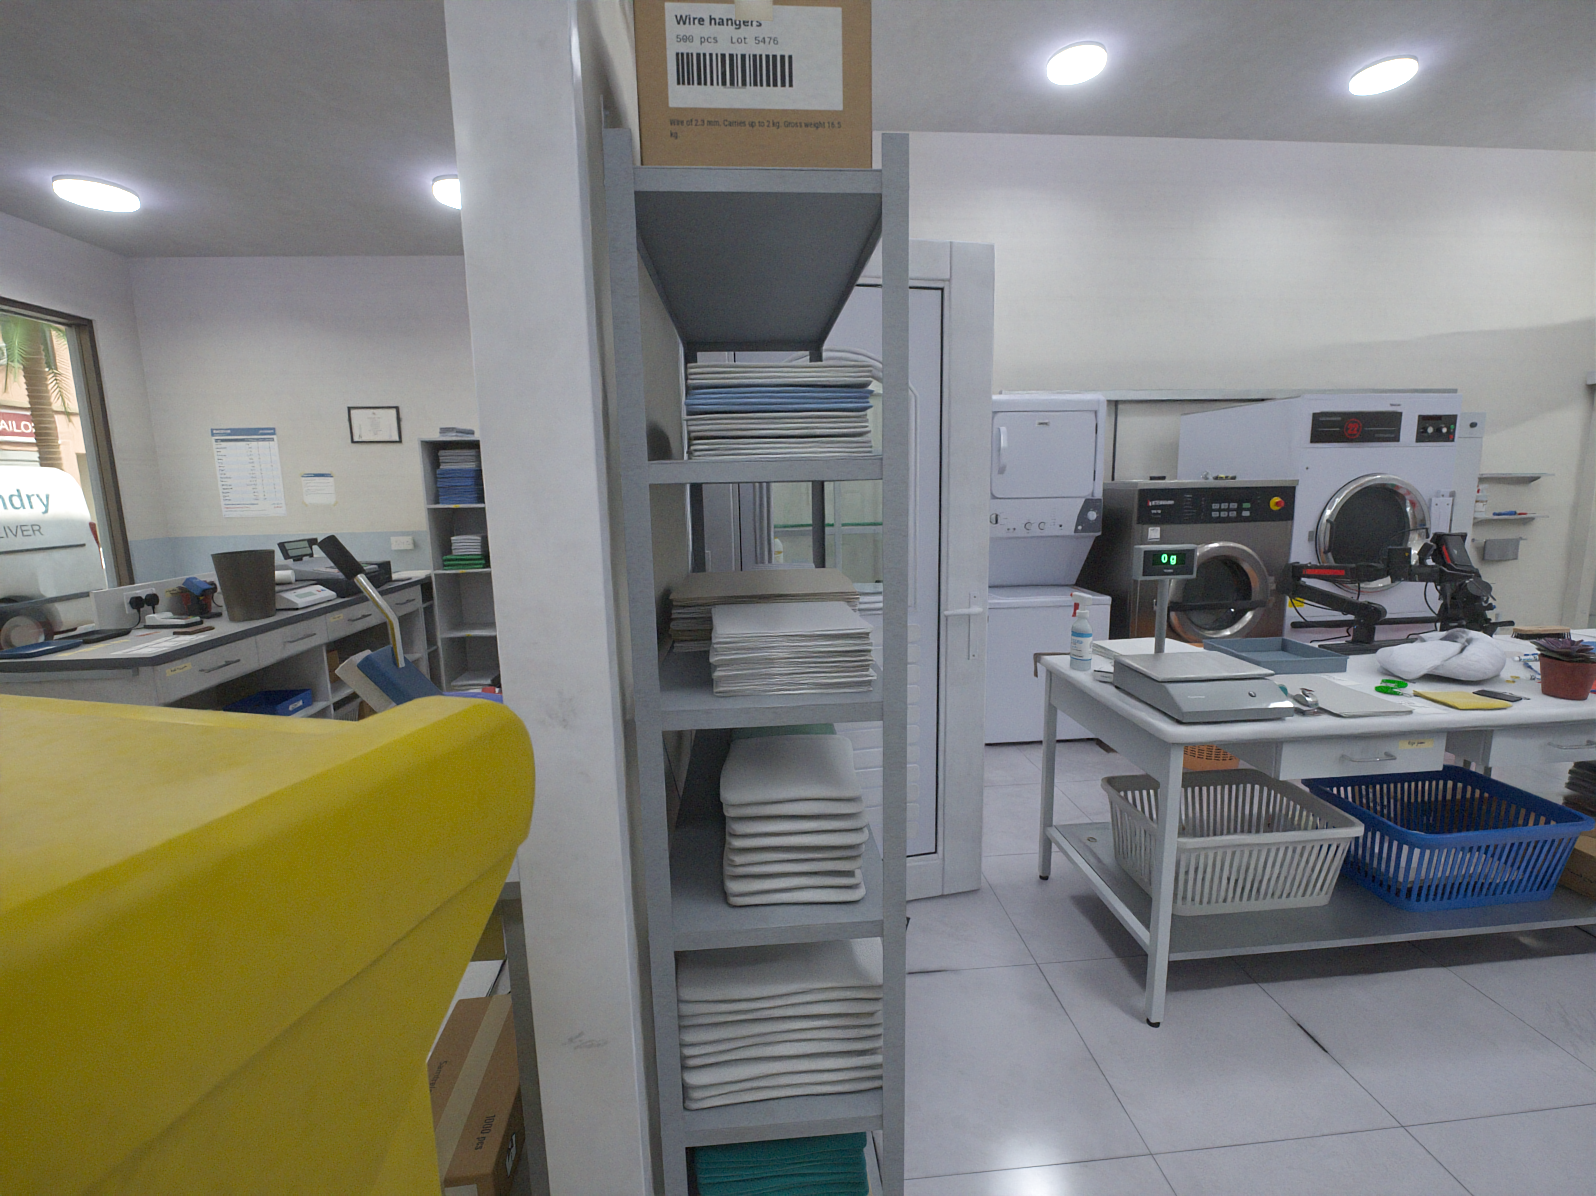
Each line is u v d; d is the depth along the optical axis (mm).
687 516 1947
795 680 992
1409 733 1724
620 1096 920
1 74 2372
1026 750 3668
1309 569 2399
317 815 391
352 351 4440
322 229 3898
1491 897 1910
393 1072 464
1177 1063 1682
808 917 1010
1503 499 5219
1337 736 1709
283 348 4405
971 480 2170
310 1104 403
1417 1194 1352
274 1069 381
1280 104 4221
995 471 3617
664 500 1476
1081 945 2122
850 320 2035
